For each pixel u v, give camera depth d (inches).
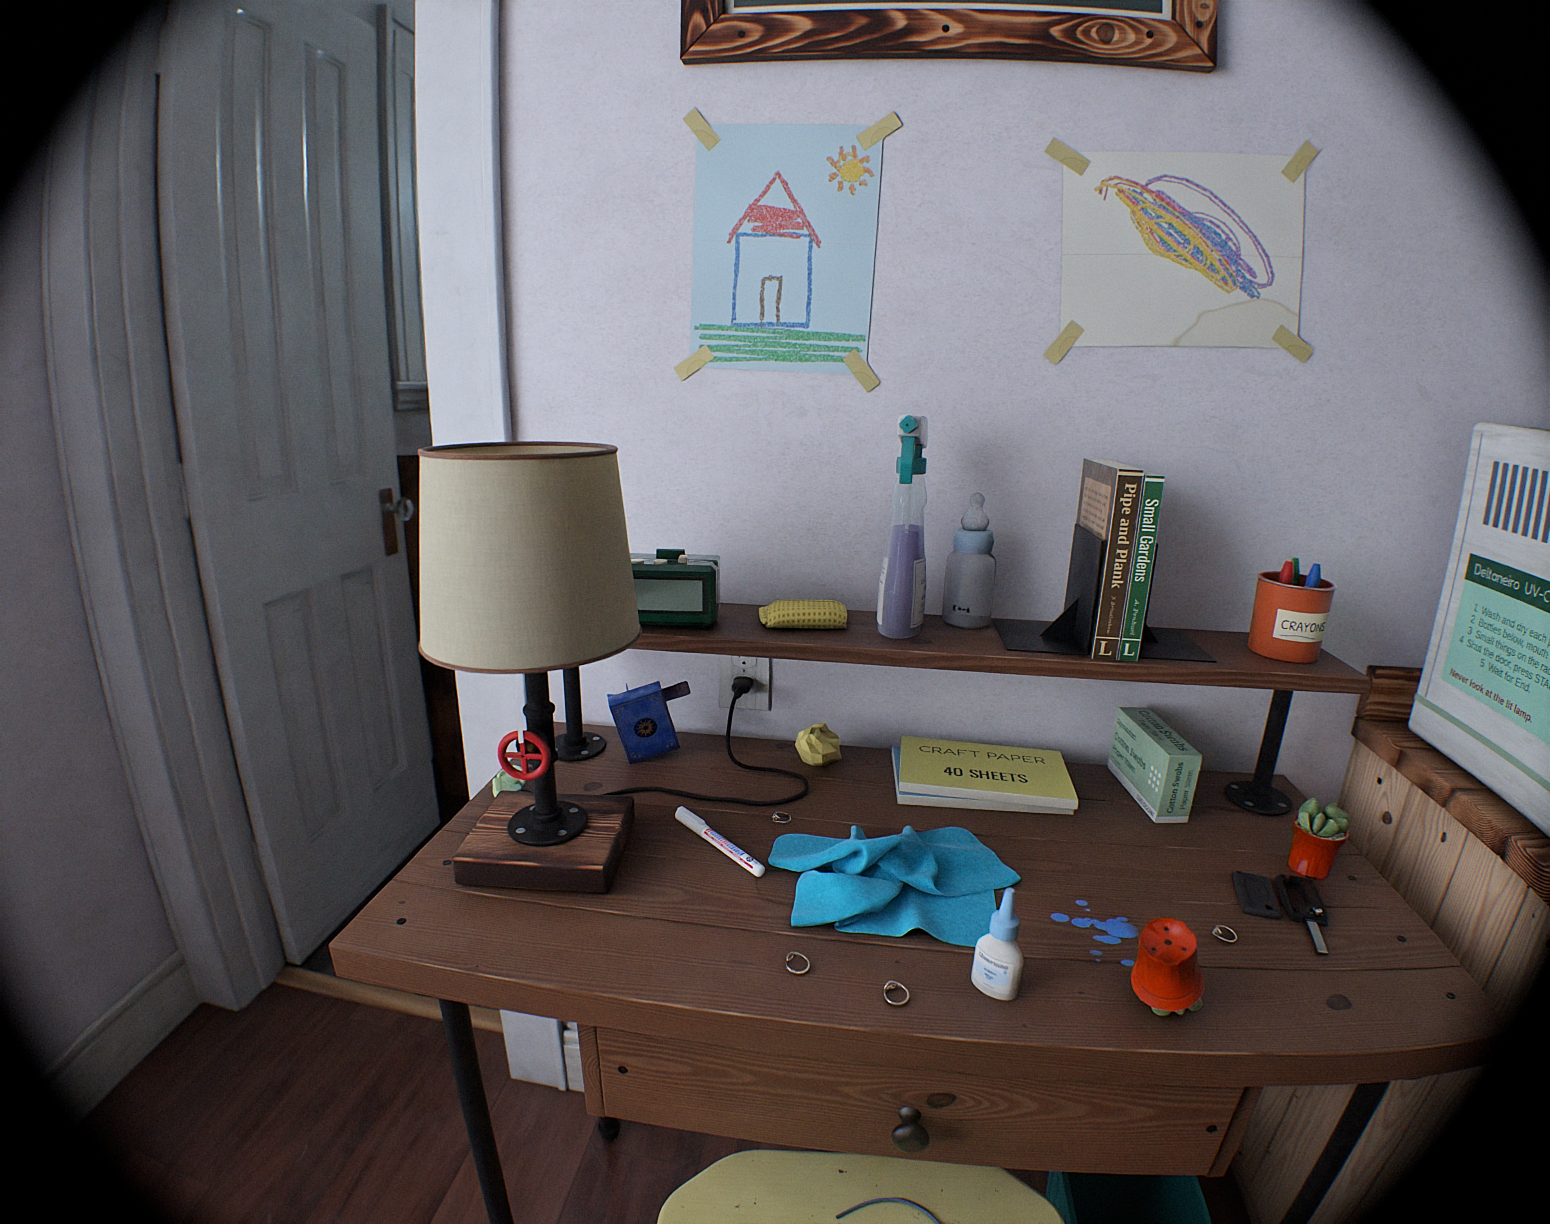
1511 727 25.86
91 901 45.56
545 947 24.38
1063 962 23.90
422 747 77.95
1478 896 25.72
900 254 33.24
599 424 37.48
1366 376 31.37
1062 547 35.72
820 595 38.19
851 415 35.53
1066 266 32.25
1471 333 29.90
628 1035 23.09
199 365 47.12
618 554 25.17
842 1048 21.65
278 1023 53.64
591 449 27.68
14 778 40.08
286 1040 52.14
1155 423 33.53
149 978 49.71
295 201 54.04
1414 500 32.42
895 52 30.24
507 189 34.93
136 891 49.51
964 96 30.97
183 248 44.46
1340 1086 32.63
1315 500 33.24
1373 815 33.69
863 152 32.21
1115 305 32.37
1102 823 32.15
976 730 38.92
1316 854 27.33
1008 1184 27.10
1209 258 31.17
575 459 23.11
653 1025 22.50
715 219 33.95
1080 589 32.34
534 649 23.34
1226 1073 20.04
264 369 53.29
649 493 38.07
